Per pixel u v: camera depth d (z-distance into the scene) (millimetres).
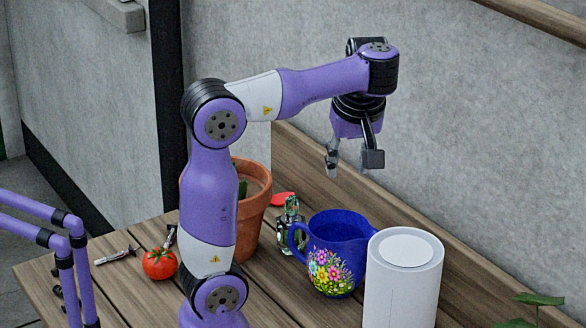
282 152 1608
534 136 1101
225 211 968
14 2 2979
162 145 1950
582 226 1074
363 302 1350
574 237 1091
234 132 923
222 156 944
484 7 1108
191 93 925
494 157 1177
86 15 2373
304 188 1579
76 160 2851
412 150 1326
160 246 1469
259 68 1646
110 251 1454
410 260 1204
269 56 1602
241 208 1342
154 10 1780
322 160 1499
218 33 1744
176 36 1821
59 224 1032
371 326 1257
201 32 1806
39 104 3055
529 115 1098
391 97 1332
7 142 3359
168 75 1854
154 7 1777
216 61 1787
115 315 1310
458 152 1237
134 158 2366
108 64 2331
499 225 1208
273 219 1547
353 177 1434
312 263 1319
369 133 1063
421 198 1342
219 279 1011
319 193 1540
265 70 1629
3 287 2689
